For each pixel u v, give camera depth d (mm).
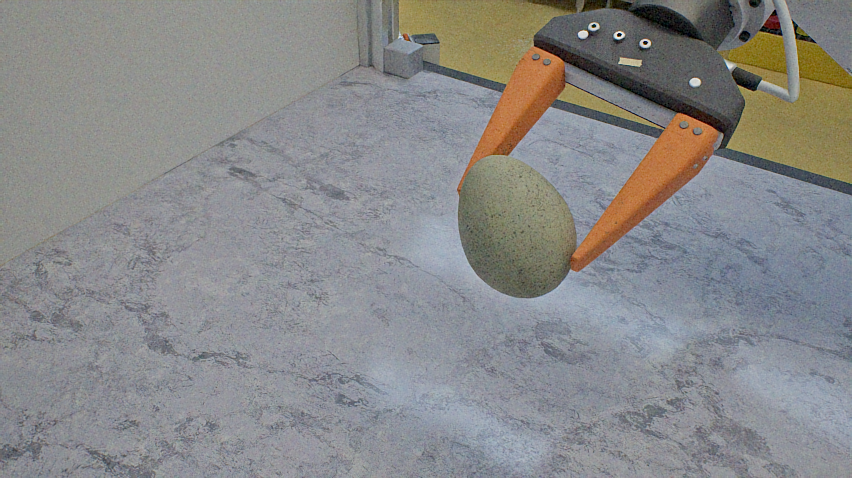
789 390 496
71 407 472
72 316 541
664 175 335
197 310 549
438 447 452
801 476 440
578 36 378
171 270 587
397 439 456
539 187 332
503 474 437
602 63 368
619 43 371
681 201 684
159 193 677
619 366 511
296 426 463
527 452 450
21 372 495
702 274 596
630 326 544
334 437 457
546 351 521
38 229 606
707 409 481
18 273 580
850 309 565
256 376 497
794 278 595
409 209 664
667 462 447
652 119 367
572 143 771
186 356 510
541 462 445
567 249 335
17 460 438
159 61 651
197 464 439
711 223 656
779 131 2368
